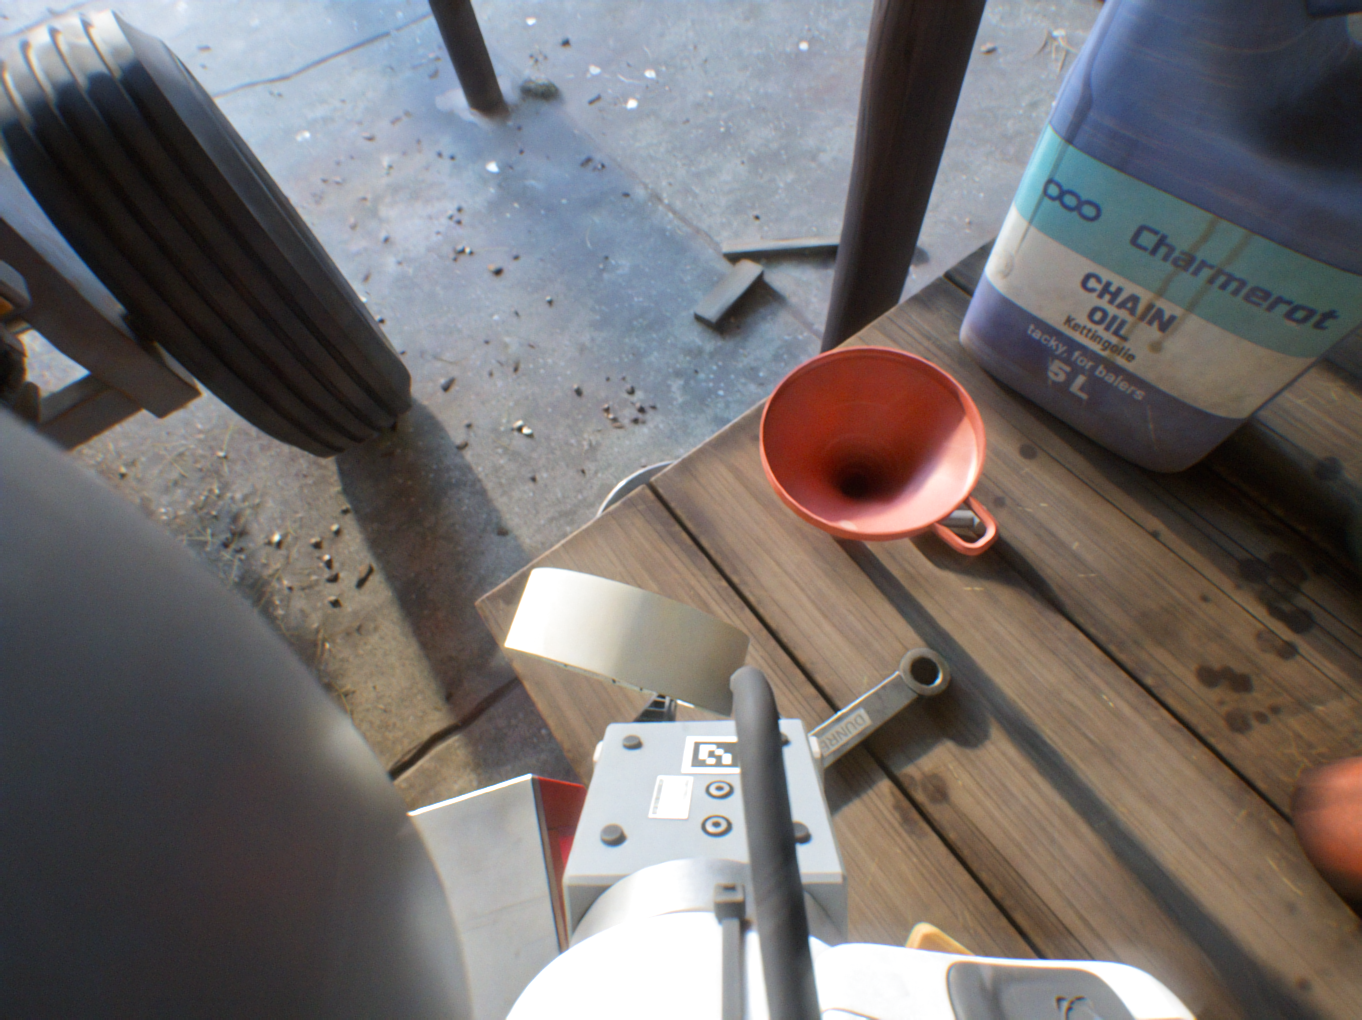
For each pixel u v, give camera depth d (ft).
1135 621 1.380
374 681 4.458
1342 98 0.982
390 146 7.084
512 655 1.499
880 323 1.796
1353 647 1.311
